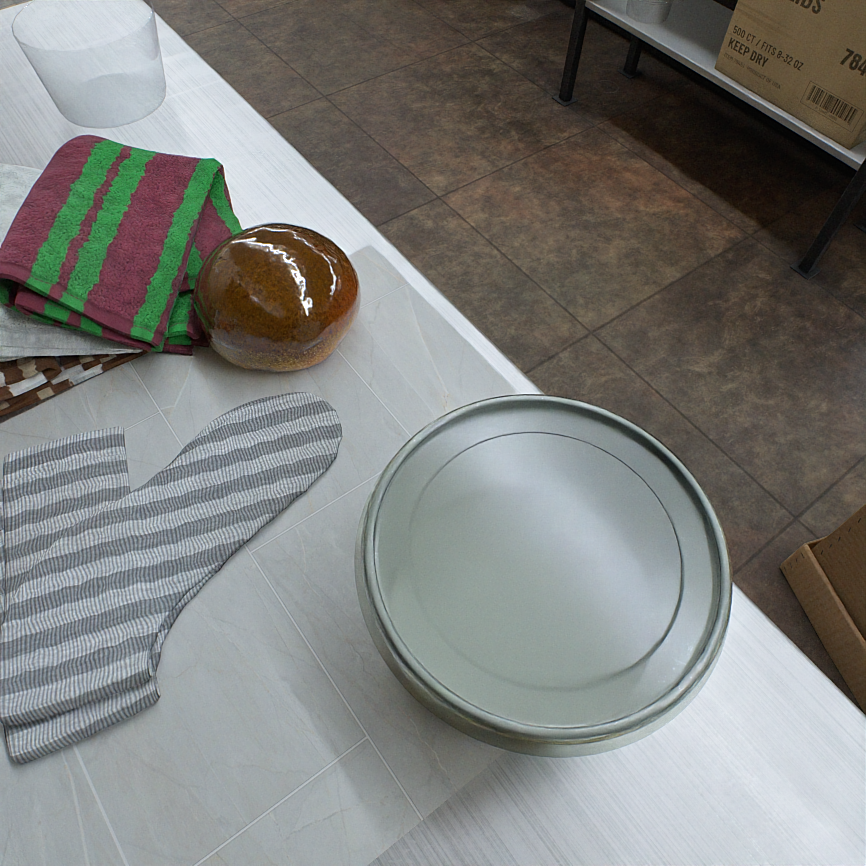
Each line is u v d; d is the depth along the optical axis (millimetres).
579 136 2074
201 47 2309
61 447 388
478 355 438
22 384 401
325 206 515
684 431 1493
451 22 2436
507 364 436
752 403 1539
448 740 314
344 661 332
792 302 1715
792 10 1486
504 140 2053
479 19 2453
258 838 290
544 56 2324
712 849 292
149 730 313
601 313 1677
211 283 397
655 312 1683
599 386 1554
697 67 1732
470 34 2392
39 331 396
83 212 404
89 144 436
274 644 336
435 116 2112
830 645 1219
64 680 311
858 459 1464
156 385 420
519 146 2038
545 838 294
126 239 413
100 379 421
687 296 1716
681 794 304
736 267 1779
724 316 1682
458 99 2166
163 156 460
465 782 304
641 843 293
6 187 424
